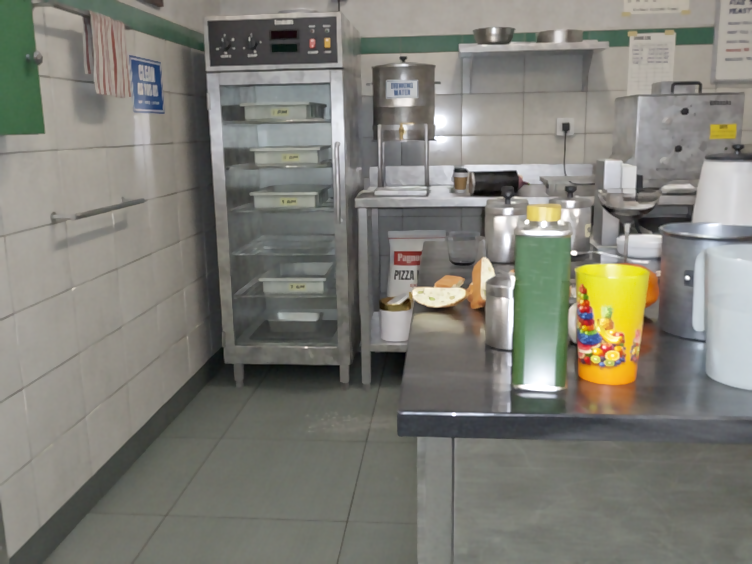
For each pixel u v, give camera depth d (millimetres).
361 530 2118
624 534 776
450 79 3562
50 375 2027
